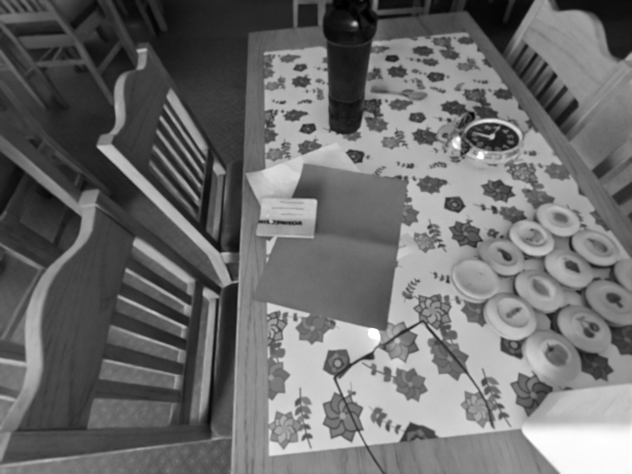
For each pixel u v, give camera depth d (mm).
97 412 1072
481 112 686
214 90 2054
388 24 918
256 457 374
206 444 1006
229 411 653
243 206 580
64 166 1738
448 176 593
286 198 566
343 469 364
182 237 1442
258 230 539
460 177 590
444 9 2491
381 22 926
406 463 364
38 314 364
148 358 536
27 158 995
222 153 1729
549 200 551
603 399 293
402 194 574
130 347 1184
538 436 345
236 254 908
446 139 606
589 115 667
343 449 374
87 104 2043
